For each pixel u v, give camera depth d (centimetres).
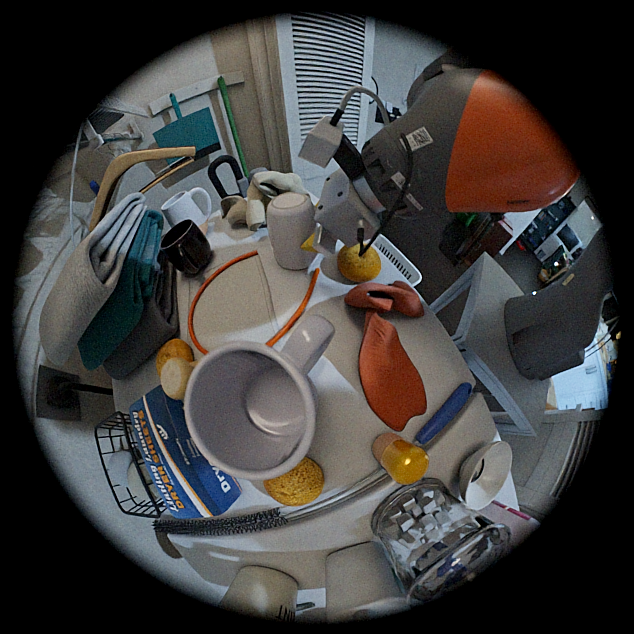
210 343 22.5
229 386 12.9
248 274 27.0
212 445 7.7
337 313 23.8
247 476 6.3
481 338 24.6
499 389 21.4
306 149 8.6
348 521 11.9
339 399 19.3
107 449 11.9
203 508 8.4
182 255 20.6
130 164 14.7
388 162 9.0
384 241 128.6
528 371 18.0
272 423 15.7
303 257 24.6
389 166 9.1
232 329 23.3
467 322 27.4
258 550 8.8
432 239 166.1
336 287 25.4
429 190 9.0
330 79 24.1
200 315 24.4
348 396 19.4
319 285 25.7
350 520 11.9
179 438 11.9
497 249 104.5
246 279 26.6
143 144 21.5
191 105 20.4
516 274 149.3
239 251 29.6
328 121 9.0
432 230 173.6
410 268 117.7
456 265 150.2
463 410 17.7
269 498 13.8
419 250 157.5
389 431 17.2
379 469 15.2
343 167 12.1
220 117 32.3
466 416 16.5
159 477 9.1
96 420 13.2
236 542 9.2
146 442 10.9
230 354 10.1
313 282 25.0
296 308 24.3
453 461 13.9
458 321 123.9
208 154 42.0
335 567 6.0
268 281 26.3
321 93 30.2
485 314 26.6
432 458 14.8
